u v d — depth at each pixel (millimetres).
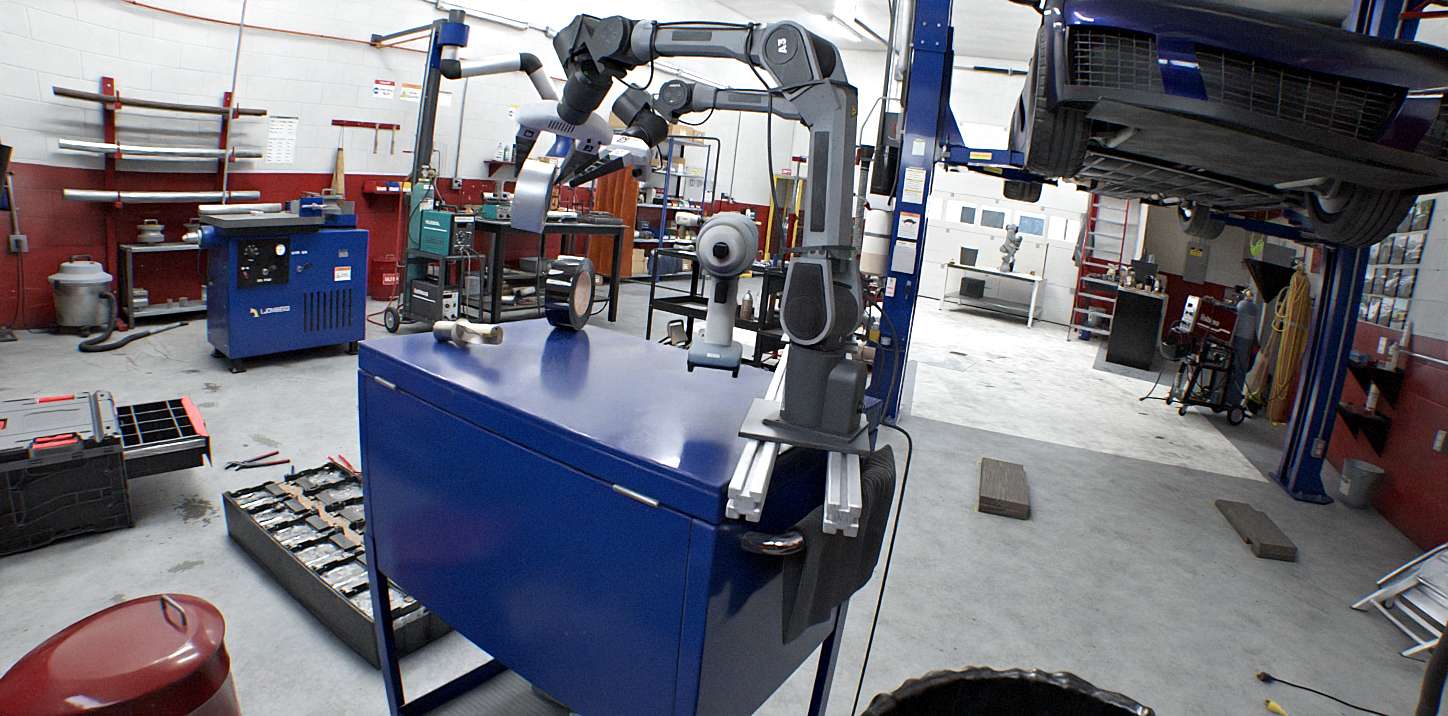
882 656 1956
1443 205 3249
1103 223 10465
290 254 3673
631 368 1079
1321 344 3681
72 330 3694
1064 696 890
